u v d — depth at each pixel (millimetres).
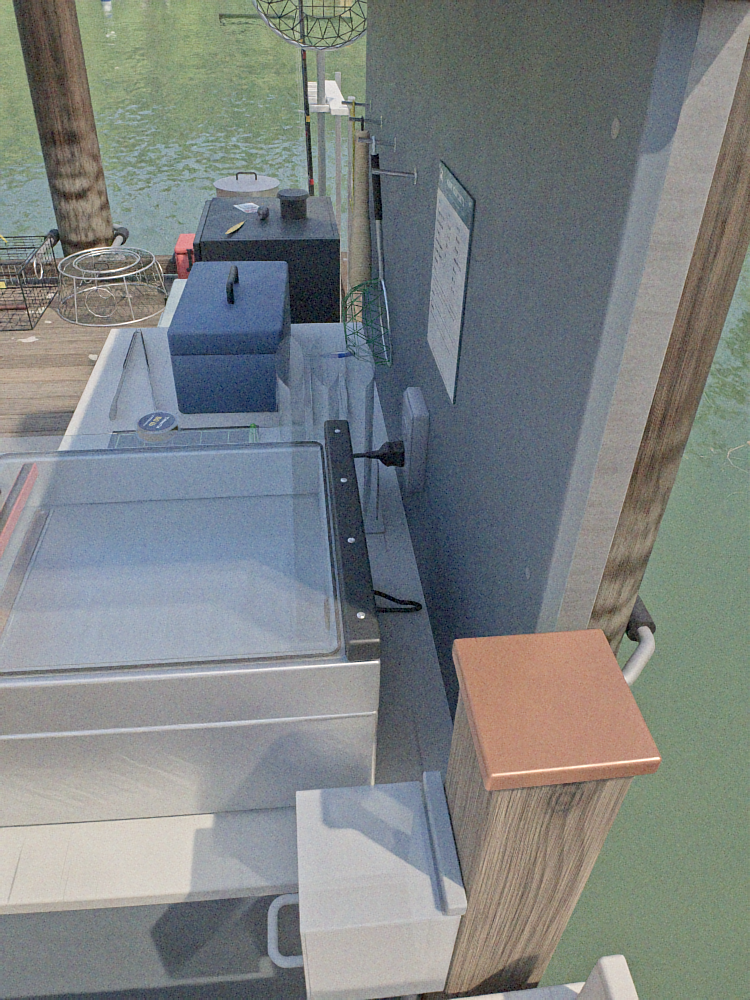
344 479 785
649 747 398
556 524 470
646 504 1507
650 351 409
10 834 722
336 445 840
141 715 629
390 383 1269
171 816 746
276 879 697
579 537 490
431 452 905
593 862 473
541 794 410
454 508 783
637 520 1529
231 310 1376
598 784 411
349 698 645
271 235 1784
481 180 609
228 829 737
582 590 522
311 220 1894
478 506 676
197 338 1303
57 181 4090
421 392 951
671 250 374
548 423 476
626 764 391
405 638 954
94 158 4106
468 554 726
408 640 951
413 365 1012
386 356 1299
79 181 4097
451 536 806
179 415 1391
